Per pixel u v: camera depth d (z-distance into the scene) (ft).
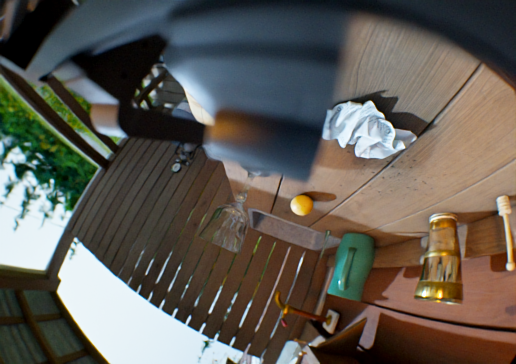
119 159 4.854
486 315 0.318
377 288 1.509
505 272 0.320
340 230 1.625
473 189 0.472
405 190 0.738
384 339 0.992
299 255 3.457
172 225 3.874
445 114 0.358
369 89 0.451
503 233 0.370
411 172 0.626
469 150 0.378
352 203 1.084
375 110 0.456
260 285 3.221
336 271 1.452
